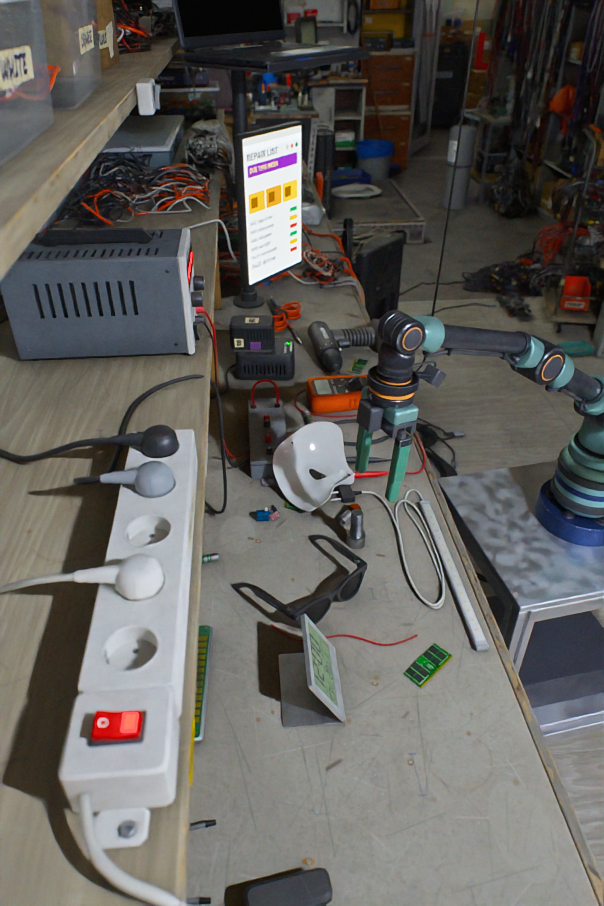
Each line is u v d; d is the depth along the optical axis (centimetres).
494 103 538.3
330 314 179.9
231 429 133.8
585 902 64.8
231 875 66.9
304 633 81.7
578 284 351.9
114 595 52.7
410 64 601.6
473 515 138.6
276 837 69.9
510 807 72.3
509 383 307.0
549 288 372.0
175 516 60.5
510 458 258.8
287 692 83.9
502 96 572.3
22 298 88.5
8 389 88.4
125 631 50.2
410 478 120.3
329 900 63.0
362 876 66.8
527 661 152.0
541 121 523.0
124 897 39.2
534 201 526.7
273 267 173.7
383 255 280.1
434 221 515.1
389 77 606.2
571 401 293.6
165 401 85.7
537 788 74.0
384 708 82.2
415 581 99.6
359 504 114.4
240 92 154.8
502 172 514.5
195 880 66.6
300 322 175.7
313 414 137.7
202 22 141.2
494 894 65.4
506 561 127.6
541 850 68.7
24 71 54.9
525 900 65.0
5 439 78.7
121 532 58.7
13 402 85.7
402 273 423.5
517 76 490.3
